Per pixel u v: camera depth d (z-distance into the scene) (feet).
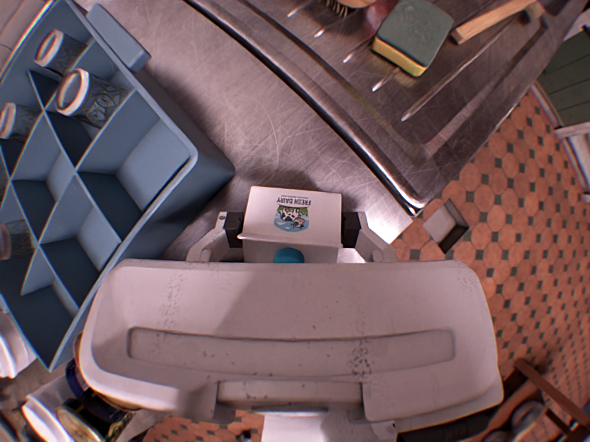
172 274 0.379
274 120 0.805
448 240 4.019
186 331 0.316
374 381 0.274
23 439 1.132
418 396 0.255
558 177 3.565
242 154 0.819
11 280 0.659
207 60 0.783
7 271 0.658
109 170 0.764
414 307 0.344
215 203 0.838
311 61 0.780
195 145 0.510
